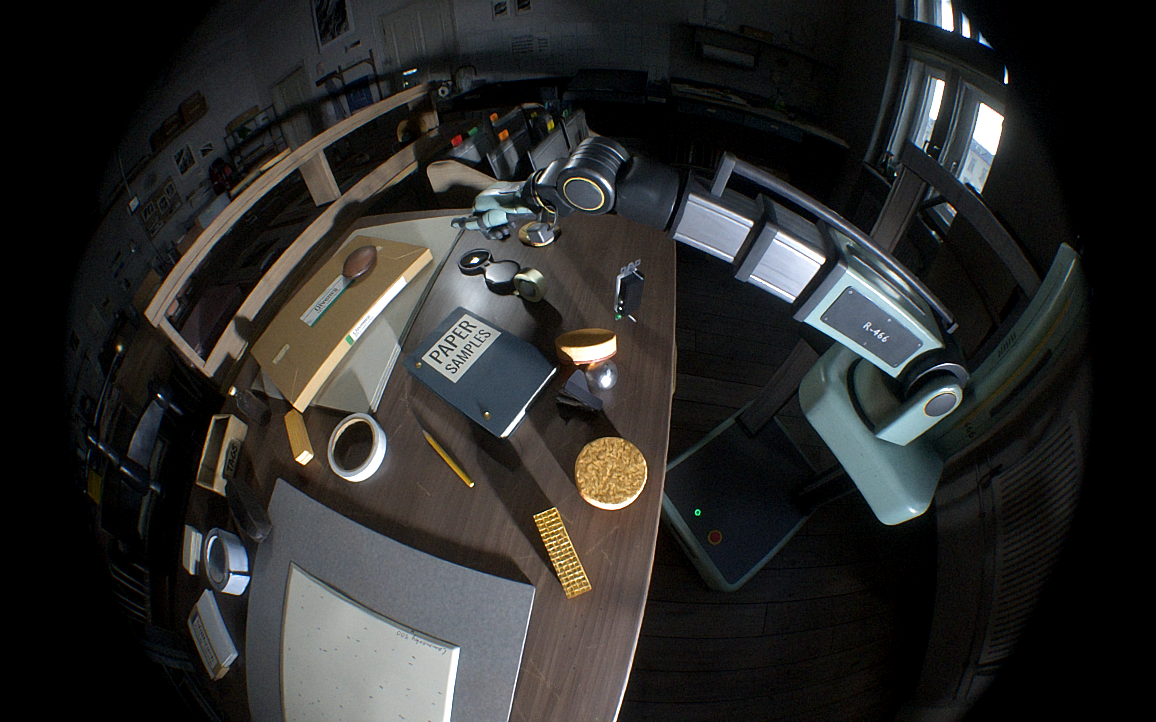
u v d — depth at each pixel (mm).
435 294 549
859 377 386
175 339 301
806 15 1099
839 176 1964
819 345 610
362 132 2784
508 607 280
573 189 311
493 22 1863
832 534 1016
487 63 2267
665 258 584
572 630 270
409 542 321
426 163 1133
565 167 297
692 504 927
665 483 971
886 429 320
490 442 394
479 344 449
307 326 482
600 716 208
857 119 1459
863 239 237
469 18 1805
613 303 519
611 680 235
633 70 2145
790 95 1905
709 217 289
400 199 1052
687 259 1983
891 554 882
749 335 1625
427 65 2259
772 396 872
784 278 295
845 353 441
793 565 975
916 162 247
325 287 544
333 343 453
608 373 401
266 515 306
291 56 1635
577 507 348
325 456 377
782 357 1539
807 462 966
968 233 535
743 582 774
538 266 577
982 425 215
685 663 814
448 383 415
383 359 462
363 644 233
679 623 911
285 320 500
